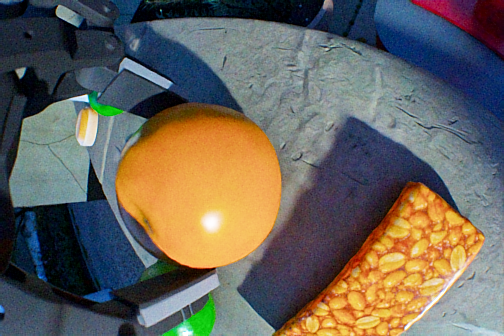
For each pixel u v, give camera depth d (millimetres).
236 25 113
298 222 95
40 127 515
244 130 63
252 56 107
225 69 118
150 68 69
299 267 94
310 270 91
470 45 168
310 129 91
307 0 396
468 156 53
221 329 126
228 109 72
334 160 86
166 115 59
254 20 107
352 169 82
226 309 122
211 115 60
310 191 92
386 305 57
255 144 62
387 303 57
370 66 74
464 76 188
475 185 51
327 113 87
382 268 60
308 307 80
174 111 60
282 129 99
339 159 85
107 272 1623
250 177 57
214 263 62
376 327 58
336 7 555
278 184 70
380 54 71
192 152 51
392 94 70
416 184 55
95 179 862
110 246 1444
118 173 57
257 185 59
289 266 97
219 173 52
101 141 248
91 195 877
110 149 223
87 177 817
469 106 51
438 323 53
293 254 96
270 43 101
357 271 65
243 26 110
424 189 53
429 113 62
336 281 73
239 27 112
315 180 91
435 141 61
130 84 60
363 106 78
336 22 564
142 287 53
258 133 68
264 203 62
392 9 240
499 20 90
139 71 59
